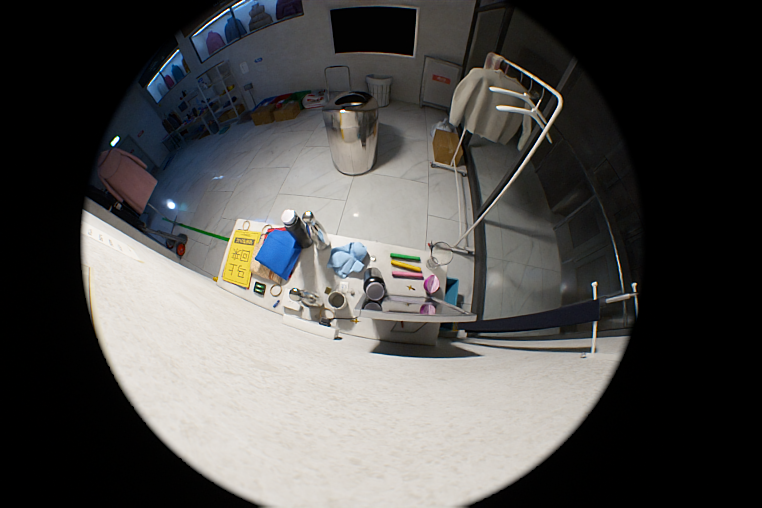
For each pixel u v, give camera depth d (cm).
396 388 18.3
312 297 64.9
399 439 6.8
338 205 190.2
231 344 17.1
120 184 60.3
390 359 37.2
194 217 198.9
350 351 39.7
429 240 173.9
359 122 136.7
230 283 82.5
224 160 239.9
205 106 251.0
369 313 40.6
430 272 82.6
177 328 10.9
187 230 191.4
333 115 129.9
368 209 187.4
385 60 195.4
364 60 200.9
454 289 139.5
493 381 17.0
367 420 9.6
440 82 197.8
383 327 74.8
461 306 149.8
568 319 18.5
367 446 5.9
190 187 227.4
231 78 203.4
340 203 191.0
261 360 17.0
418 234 176.4
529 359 24.0
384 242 174.5
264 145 239.8
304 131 243.9
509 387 12.8
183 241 176.5
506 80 51.0
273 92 270.0
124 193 70.8
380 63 203.3
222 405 5.3
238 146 250.2
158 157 294.3
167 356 5.7
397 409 12.1
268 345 24.6
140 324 5.7
